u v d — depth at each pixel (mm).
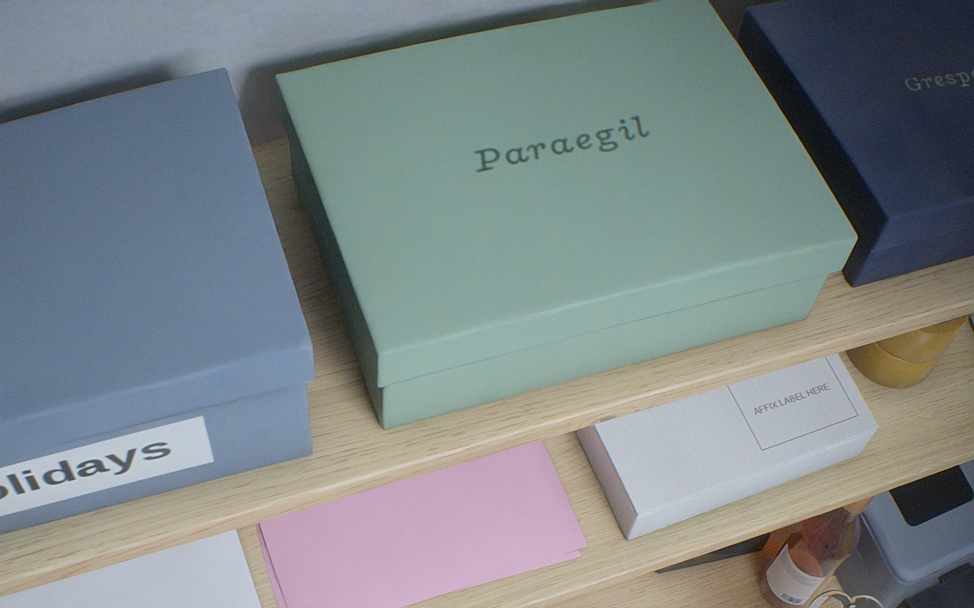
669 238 673
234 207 651
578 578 1029
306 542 1041
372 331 650
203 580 1028
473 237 675
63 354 614
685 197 685
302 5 747
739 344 751
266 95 811
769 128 708
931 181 704
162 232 645
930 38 761
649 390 738
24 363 613
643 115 713
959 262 777
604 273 663
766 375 1047
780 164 696
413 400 707
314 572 1030
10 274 637
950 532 1374
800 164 696
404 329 650
